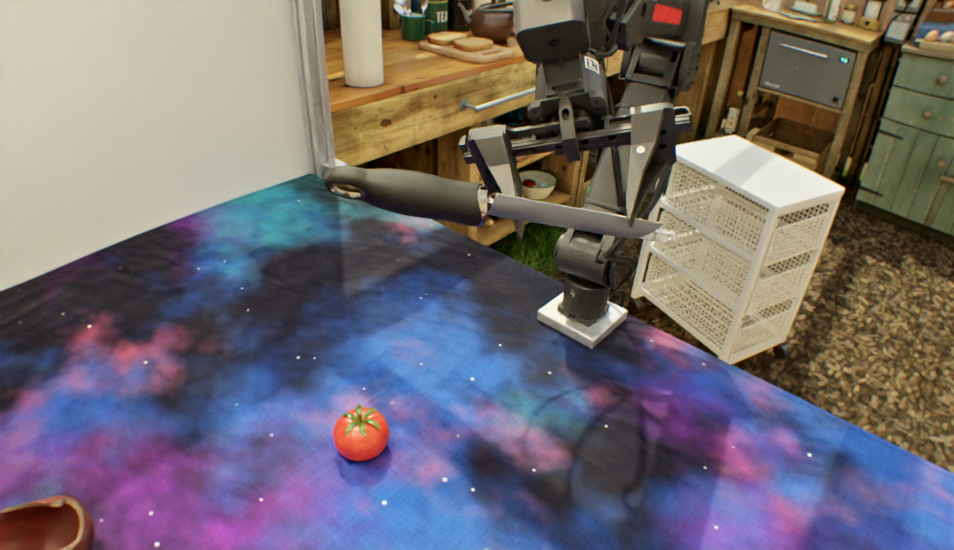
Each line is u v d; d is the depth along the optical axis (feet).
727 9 9.420
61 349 2.355
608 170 2.376
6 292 2.666
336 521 1.793
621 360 2.476
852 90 8.752
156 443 1.993
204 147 3.296
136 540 1.660
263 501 1.836
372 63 4.545
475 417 2.176
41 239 2.749
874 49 9.560
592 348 2.533
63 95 2.578
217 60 3.147
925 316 7.245
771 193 5.203
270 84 3.457
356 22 4.346
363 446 1.910
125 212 3.077
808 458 2.051
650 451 2.075
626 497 1.910
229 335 2.509
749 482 1.966
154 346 2.422
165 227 3.258
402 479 1.937
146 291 2.744
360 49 4.456
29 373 2.216
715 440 2.125
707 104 11.833
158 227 3.255
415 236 3.283
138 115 2.927
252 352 2.425
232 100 3.314
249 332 2.531
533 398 2.269
